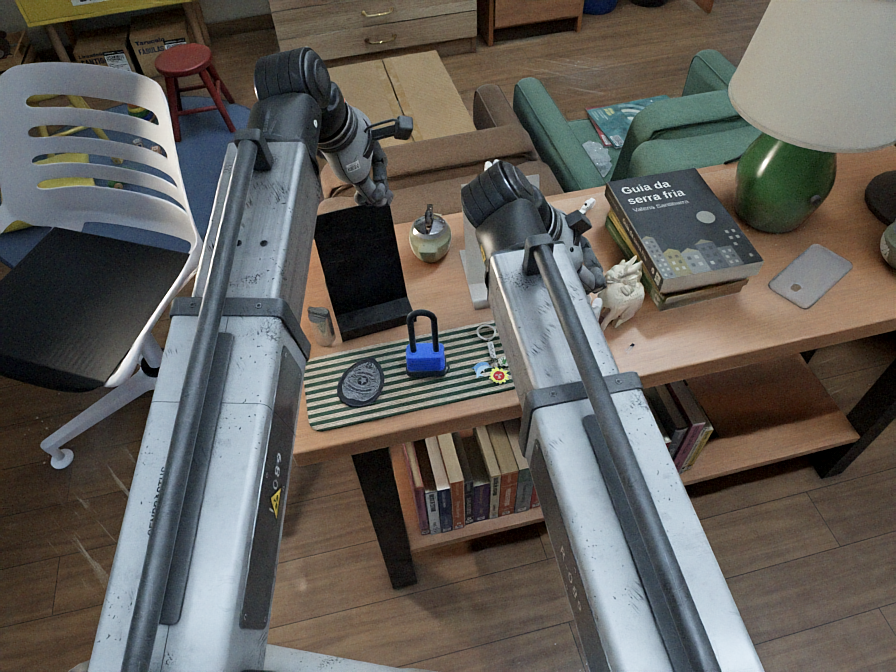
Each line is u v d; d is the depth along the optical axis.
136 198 1.532
